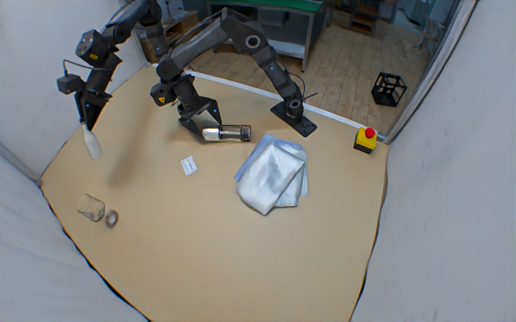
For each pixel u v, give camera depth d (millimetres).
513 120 154
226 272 469
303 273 476
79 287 280
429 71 438
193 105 589
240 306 421
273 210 573
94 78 355
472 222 196
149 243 491
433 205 326
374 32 3354
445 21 2761
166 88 528
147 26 590
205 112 780
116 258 449
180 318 386
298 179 607
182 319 385
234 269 475
